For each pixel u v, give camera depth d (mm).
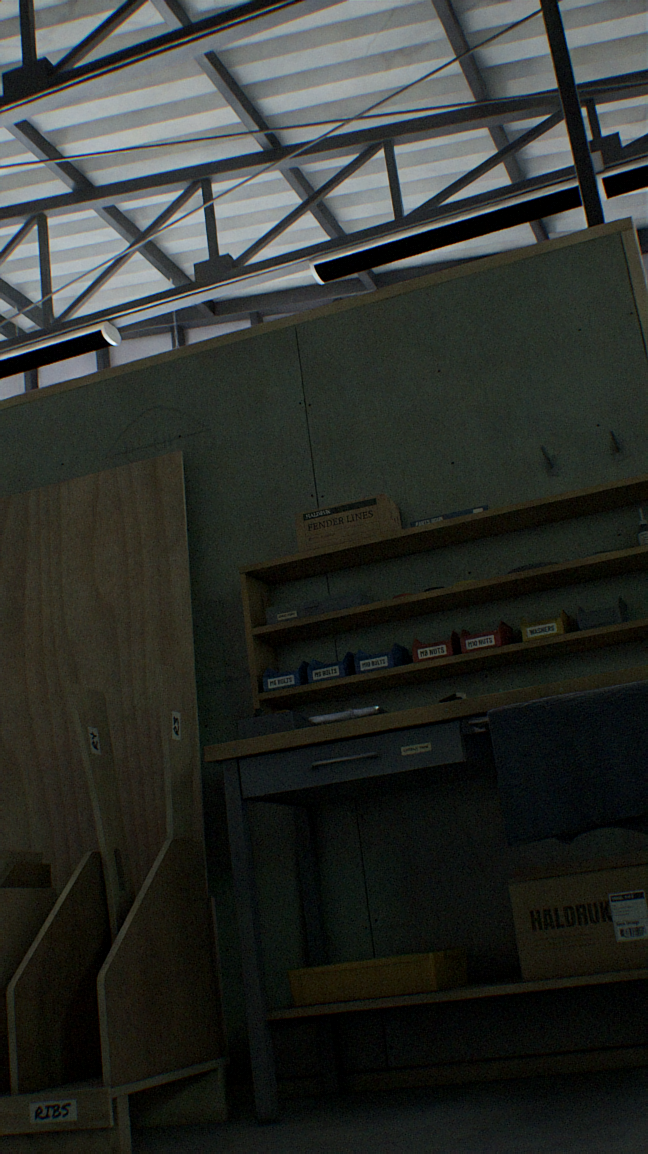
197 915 3056
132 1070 2633
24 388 7999
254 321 7404
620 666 3199
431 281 3642
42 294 6104
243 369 3798
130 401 3916
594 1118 2295
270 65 5369
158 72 5490
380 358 3644
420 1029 3165
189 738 3212
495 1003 3115
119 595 3633
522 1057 3069
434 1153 2142
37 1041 2715
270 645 3503
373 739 2890
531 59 5417
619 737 2601
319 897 3306
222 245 6987
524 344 3496
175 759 3125
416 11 5093
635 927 2664
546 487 3378
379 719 2865
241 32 4164
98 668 3584
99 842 3128
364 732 2870
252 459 3715
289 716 3069
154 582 3603
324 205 6442
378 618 3386
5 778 3584
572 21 5124
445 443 3511
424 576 3442
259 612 3479
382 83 5488
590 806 2591
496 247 6961
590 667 3225
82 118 5741
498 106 5436
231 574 3652
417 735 2856
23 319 7751
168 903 2934
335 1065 3169
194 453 3790
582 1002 3044
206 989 3018
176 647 3512
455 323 3585
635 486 3141
